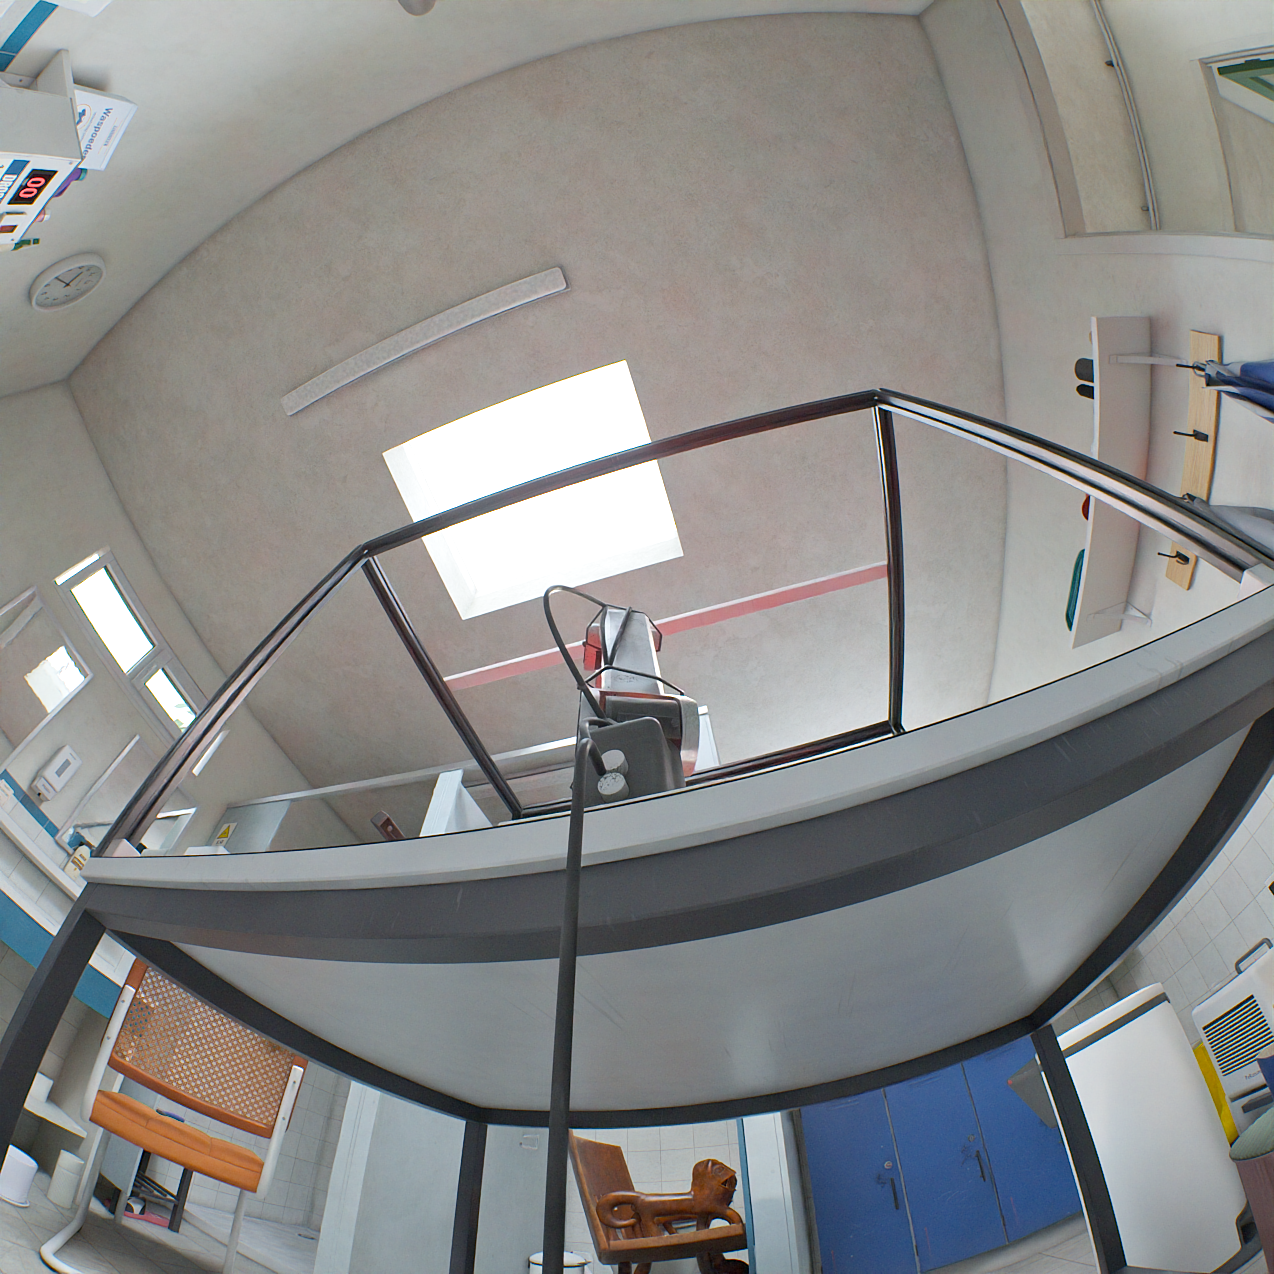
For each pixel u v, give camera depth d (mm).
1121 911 365
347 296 1514
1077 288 1028
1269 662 153
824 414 866
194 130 692
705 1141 1579
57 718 1385
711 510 1995
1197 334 658
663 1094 608
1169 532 293
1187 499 865
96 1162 489
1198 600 947
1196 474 837
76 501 1598
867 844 199
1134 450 1018
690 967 312
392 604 1081
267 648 685
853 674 2423
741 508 1988
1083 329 1089
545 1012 368
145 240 1031
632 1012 366
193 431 1731
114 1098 526
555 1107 108
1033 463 472
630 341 1654
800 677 2430
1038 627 1908
